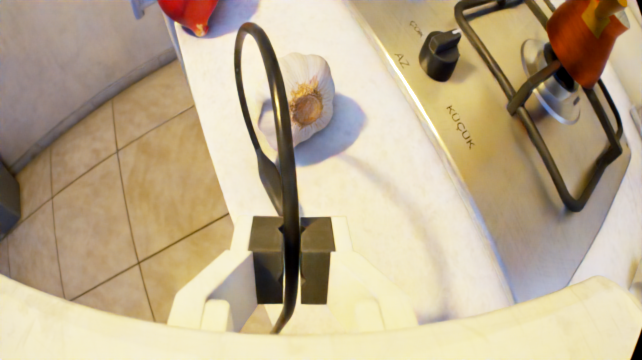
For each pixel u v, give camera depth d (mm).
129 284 1025
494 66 248
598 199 225
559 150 241
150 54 1279
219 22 284
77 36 952
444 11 290
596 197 226
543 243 208
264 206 223
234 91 256
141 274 1045
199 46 272
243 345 50
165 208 1139
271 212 222
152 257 1070
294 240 92
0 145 943
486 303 204
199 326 61
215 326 61
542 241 209
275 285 89
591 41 186
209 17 286
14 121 945
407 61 261
